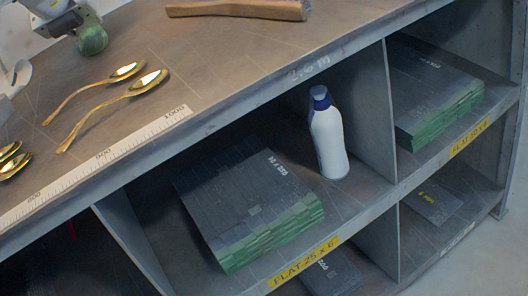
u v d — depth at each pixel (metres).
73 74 0.676
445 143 0.825
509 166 1.068
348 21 0.543
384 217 0.896
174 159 1.023
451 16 1.009
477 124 0.841
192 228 0.837
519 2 0.767
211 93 0.491
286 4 0.567
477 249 1.160
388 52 1.042
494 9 0.863
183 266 0.769
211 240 0.726
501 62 0.933
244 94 0.486
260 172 0.824
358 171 0.836
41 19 0.624
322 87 0.731
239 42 0.576
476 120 0.847
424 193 1.208
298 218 0.730
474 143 1.191
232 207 0.773
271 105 1.085
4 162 0.519
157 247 0.821
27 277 0.746
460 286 1.090
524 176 1.297
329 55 0.544
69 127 0.532
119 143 0.463
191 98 0.495
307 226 0.759
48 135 0.535
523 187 1.265
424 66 0.957
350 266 1.035
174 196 0.922
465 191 1.172
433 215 1.140
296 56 0.505
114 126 0.497
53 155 0.490
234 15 0.648
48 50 0.849
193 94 0.501
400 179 0.789
